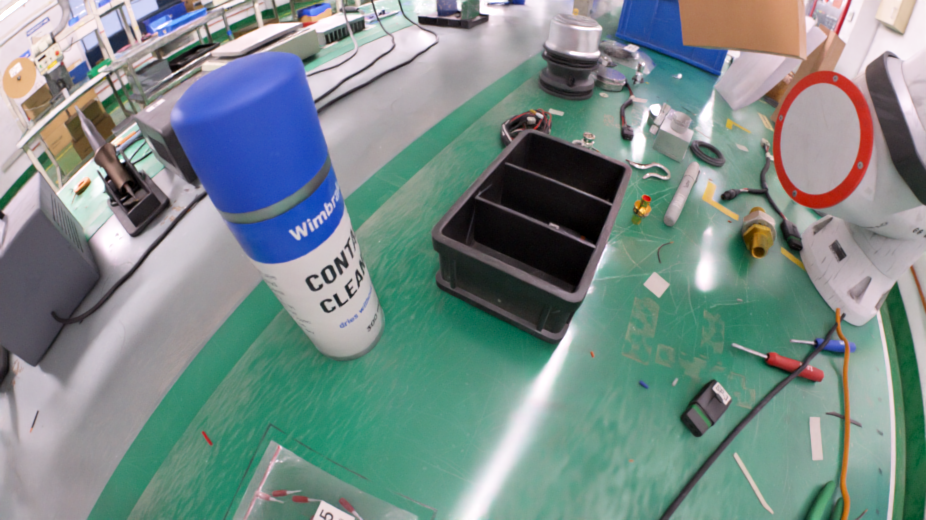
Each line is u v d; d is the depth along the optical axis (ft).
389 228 1.005
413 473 0.623
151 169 1.281
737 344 0.785
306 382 0.725
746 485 0.563
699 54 2.133
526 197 0.955
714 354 0.771
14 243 0.467
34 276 0.568
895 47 3.290
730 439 0.619
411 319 0.831
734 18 0.980
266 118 0.313
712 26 1.088
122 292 0.846
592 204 0.852
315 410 0.689
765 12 0.846
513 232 0.840
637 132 1.397
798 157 0.649
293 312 0.590
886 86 0.308
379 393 0.721
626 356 0.777
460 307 0.853
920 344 2.646
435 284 0.892
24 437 0.454
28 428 0.480
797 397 0.676
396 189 1.109
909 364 2.794
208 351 0.751
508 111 1.439
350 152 1.248
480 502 0.592
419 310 0.846
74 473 0.467
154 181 1.219
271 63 0.312
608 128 1.396
